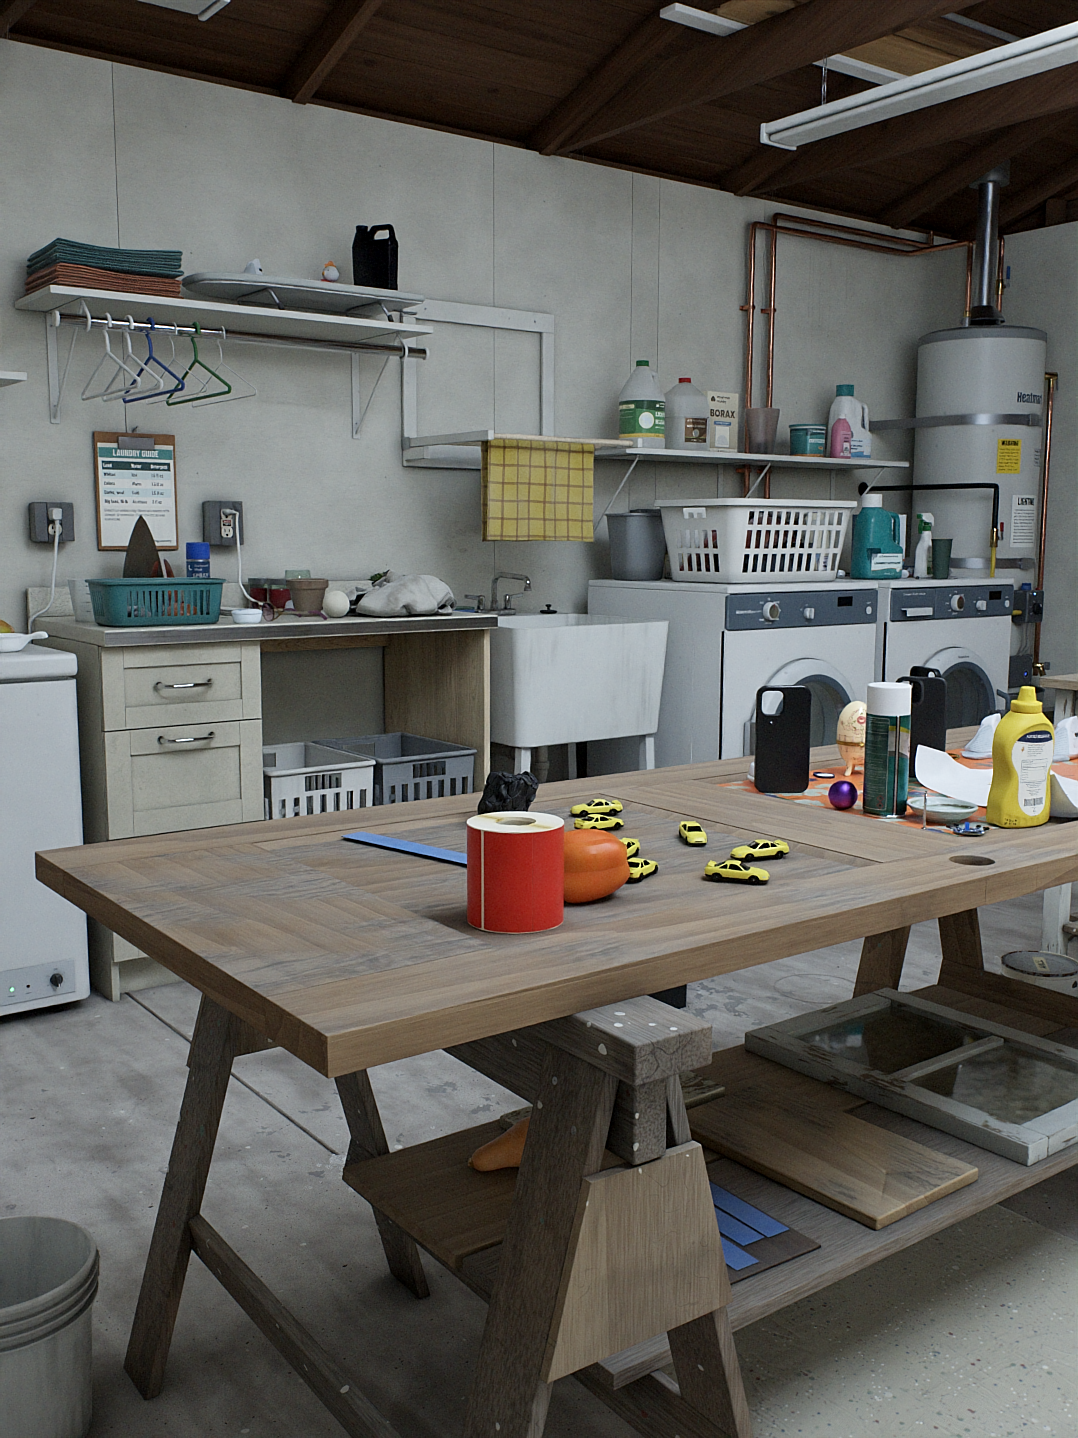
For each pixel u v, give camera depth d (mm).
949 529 5236
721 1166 1869
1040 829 1793
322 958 1240
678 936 1311
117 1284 2032
